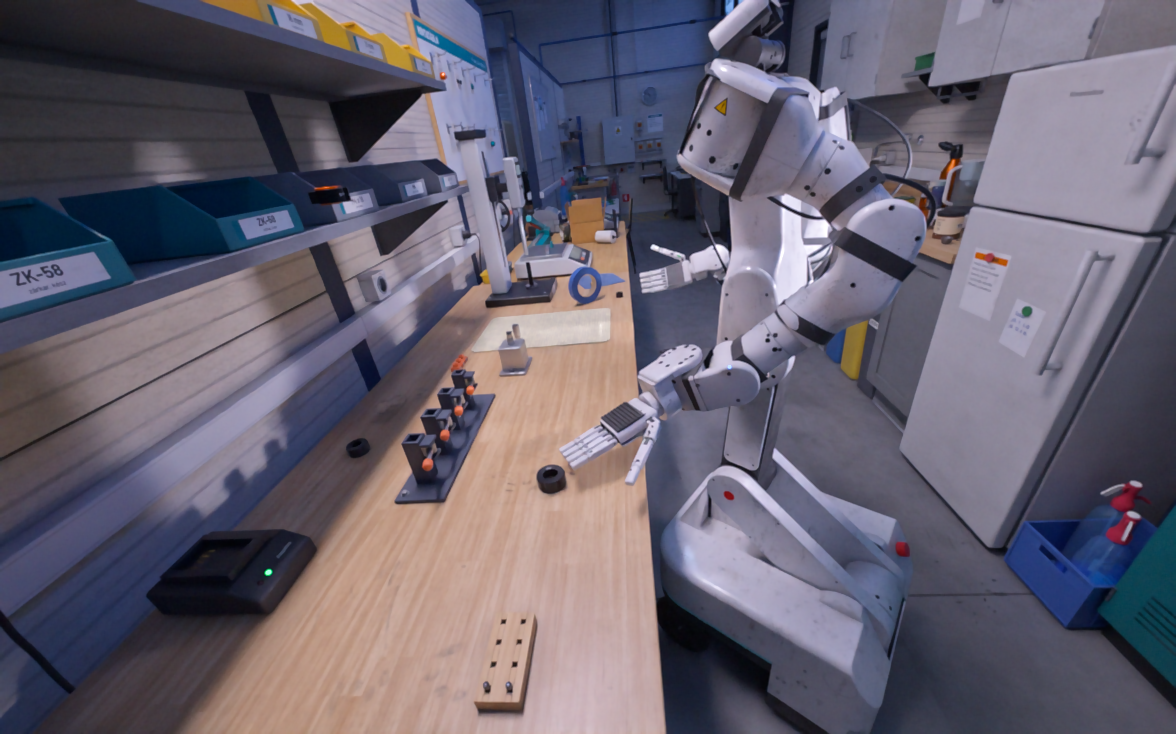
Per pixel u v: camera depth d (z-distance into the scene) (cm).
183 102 78.4
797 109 54.0
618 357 114.0
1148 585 107.9
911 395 192.4
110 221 53.9
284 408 96.4
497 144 273.8
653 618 51.3
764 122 56.1
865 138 319.6
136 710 48.6
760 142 57.4
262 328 91.9
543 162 445.9
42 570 53.1
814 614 101.3
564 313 147.8
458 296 199.3
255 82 94.2
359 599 58.1
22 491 54.7
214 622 57.4
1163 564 104.5
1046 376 122.5
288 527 71.6
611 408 92.6
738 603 106.0
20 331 34.2
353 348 121.5
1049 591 130.7
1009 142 129.2
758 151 58.0
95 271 39.6
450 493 74.6
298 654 52.3
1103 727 106.8
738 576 111.9
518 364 111.7
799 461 201.3
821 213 60.6
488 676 46.0
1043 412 124.2
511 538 64.4
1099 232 106.6
